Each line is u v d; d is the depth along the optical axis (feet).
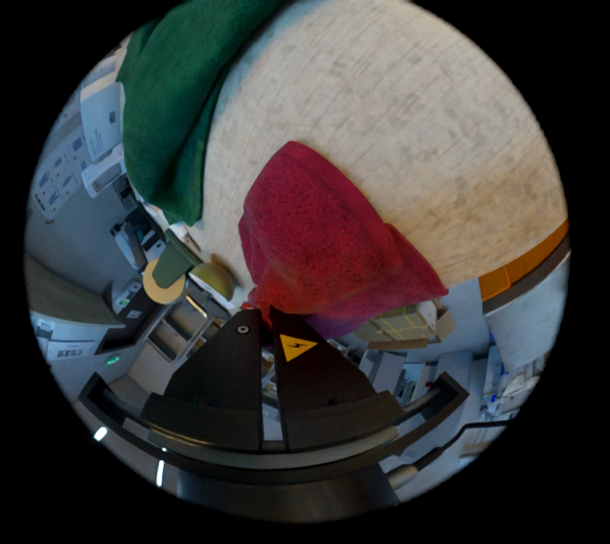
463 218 0.164
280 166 0.232
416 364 7.430
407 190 0.197
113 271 1.893
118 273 2.072
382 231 0.230
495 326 0.228
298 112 0.194
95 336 1.573
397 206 0.222
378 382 6.164
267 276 0.341
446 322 3.489
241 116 0.233
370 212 0.227
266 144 0.259
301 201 0.229
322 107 0.174
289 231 0.232
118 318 1.836
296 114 0.197
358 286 0.270
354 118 0.167
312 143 0.223
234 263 0.729
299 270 0.250
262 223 0.232
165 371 5.566
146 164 0.280
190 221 0.568
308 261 0.241
